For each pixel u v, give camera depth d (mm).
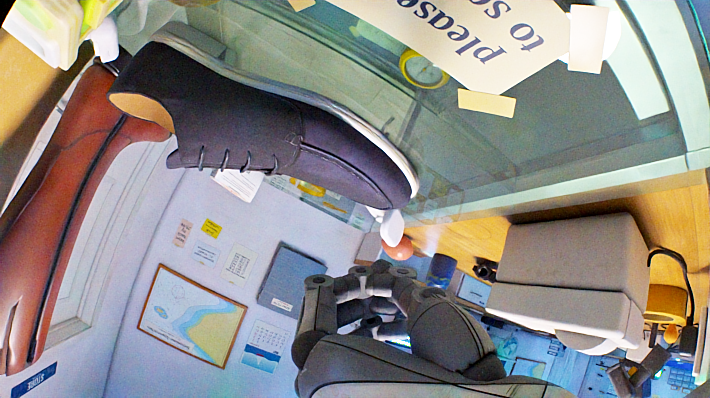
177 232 1748
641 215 182
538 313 231
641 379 370
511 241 313
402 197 250
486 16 91
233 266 1892
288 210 2110
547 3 71
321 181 234
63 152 183
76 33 52
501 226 360
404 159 235
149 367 1496
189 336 1662
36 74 146
